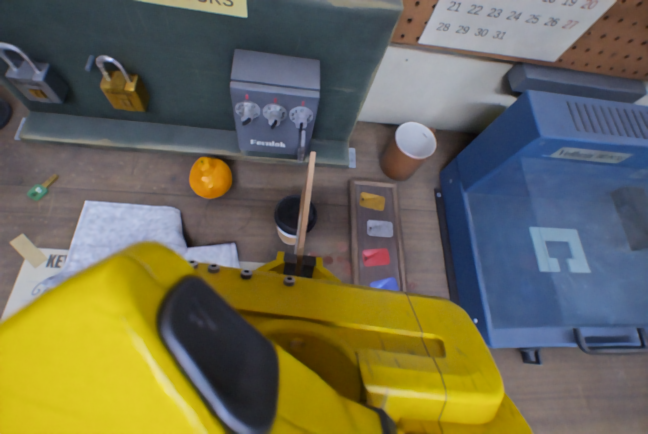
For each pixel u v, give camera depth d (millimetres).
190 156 583
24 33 405
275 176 597
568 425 521
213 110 545
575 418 527
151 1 366
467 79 581
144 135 563
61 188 522
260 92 410
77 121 551
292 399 67
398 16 386
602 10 434
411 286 563
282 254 223
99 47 425
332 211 591
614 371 570
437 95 619
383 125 688
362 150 654
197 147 572
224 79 479
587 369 562
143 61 447
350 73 469
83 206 517
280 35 409
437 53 527
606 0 421
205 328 60
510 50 494
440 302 183
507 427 128
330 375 126
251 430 53
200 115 557
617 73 543
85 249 489
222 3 369
